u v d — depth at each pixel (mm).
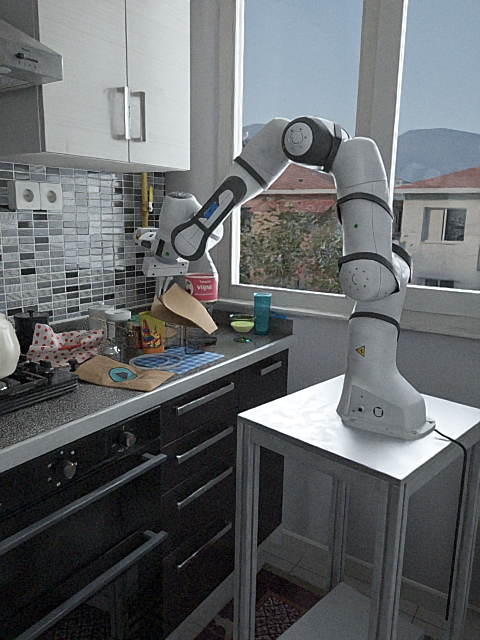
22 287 1641
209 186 2008
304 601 1781
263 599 1787
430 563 1740
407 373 1681
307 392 1340
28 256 1645
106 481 1148
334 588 1498
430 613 1745
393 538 930
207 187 2014
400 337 1676
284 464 2015
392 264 1060
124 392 1248
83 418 1086
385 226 1076
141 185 2021
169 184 2120
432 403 1277
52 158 1430
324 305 1844
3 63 1011
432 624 1698
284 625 1675
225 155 1979
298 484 1993
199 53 1938
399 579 969
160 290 1511
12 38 1030
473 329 1565
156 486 1299
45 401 1180
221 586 1823
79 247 1809
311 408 1229
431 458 991
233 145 1960
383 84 1590
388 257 1055
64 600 1088
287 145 1097
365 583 1882
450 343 1590
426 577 1756
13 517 956
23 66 1046
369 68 1626
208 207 1245
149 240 1417
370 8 1596
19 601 992
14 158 1449
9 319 1617
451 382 1607
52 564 1049
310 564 1979
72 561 1093
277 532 2088
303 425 1129
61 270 1758
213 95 1932
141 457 1237
